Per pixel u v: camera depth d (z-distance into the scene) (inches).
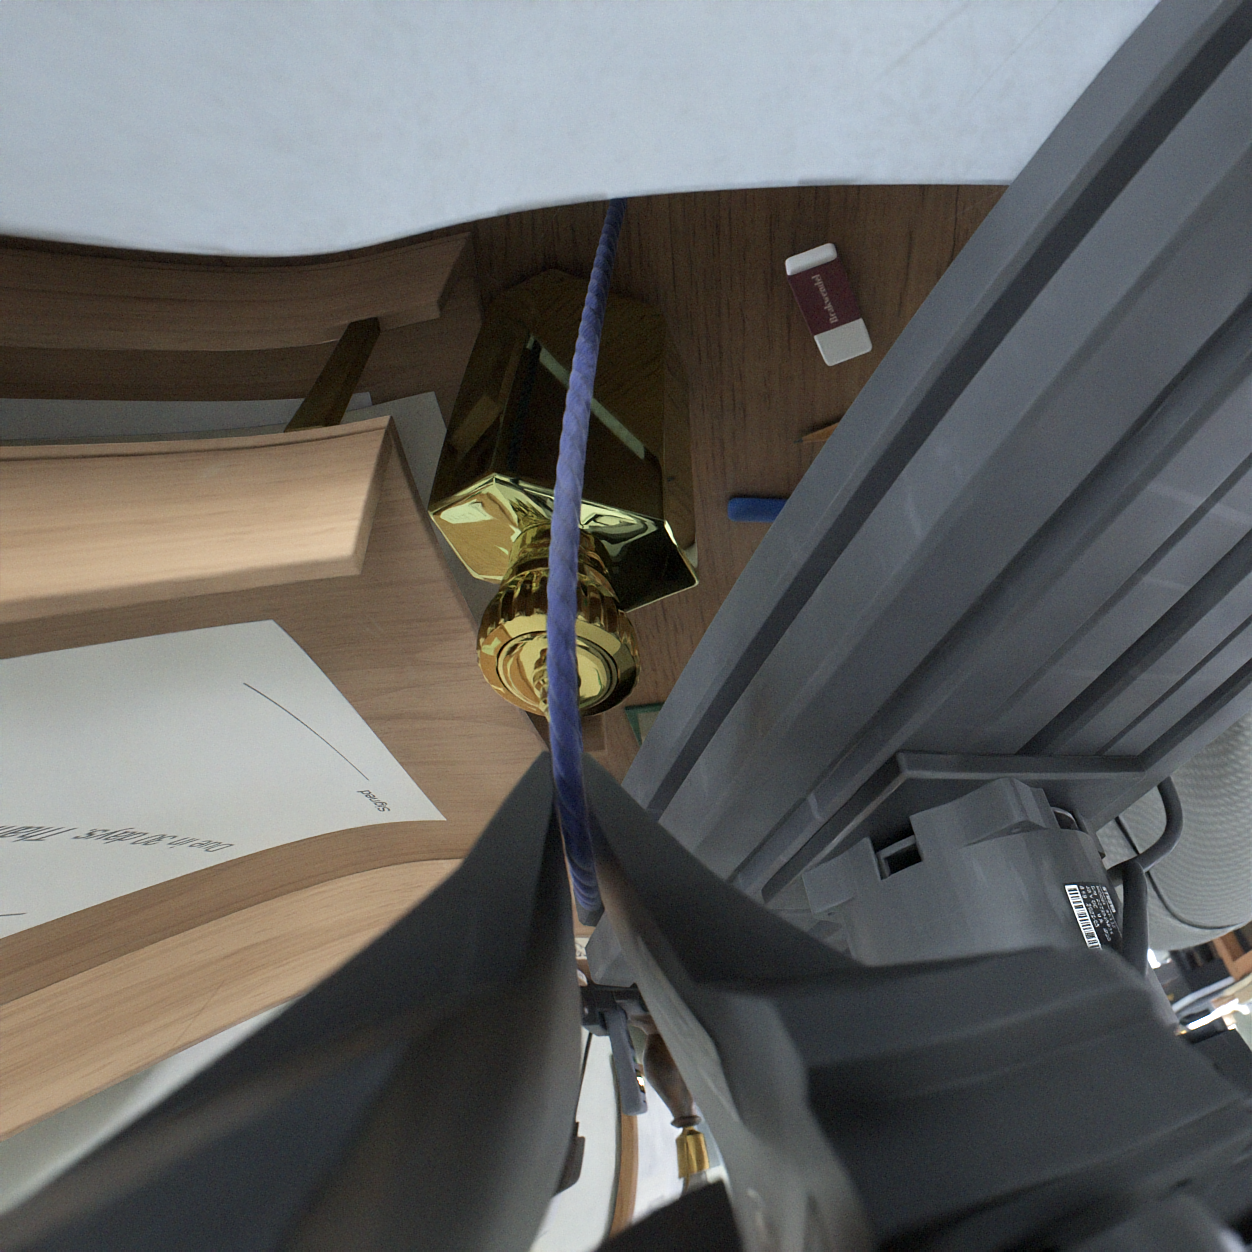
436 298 6.47
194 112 2.34
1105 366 3.80
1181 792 19.91
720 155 3.83
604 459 6.68
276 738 6.32
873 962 5.29
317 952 7.95
